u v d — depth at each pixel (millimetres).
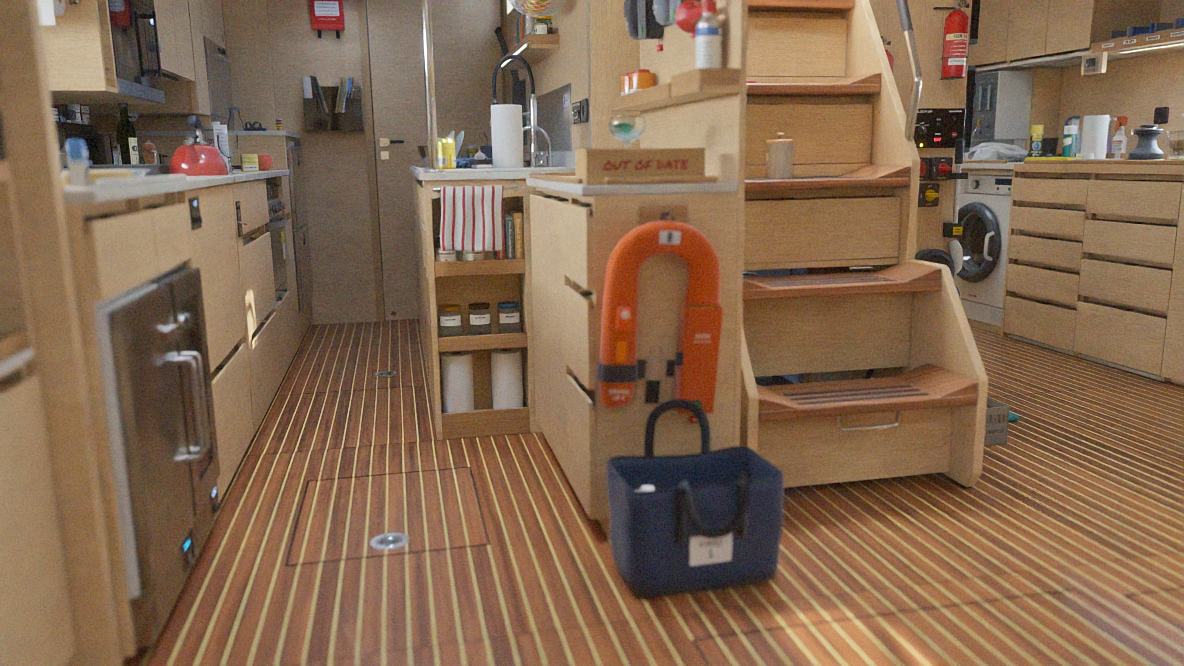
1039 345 4464
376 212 5274
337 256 5289
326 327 5238
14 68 1466
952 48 3326
